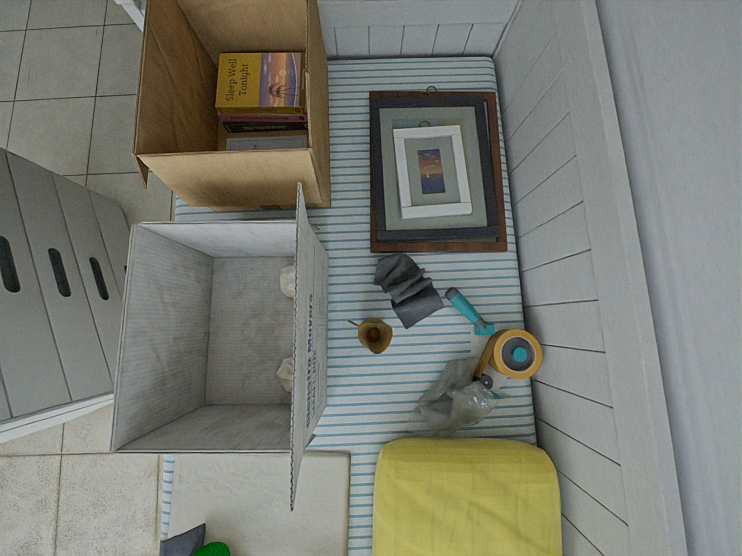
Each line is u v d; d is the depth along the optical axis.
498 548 0.532
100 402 0.956
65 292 0.897
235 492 0.650
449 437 0.649
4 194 0.820
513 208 0.784
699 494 0.389
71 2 1.462
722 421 0.361
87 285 0.968
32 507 1.141
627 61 0.471
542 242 0.660
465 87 0.798
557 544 0.551
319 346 0.580
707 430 0.378
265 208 0.734
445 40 0.795
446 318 0.712
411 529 0.539
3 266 0.757
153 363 0.515
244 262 0.722
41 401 0.707
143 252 0.495
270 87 0.695
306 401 0.460
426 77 0.801
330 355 0.698
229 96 0.691
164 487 0.659
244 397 0.679
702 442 0.384
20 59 1.414
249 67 0.702
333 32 0.760
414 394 0.687
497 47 0.814
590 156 0.501
